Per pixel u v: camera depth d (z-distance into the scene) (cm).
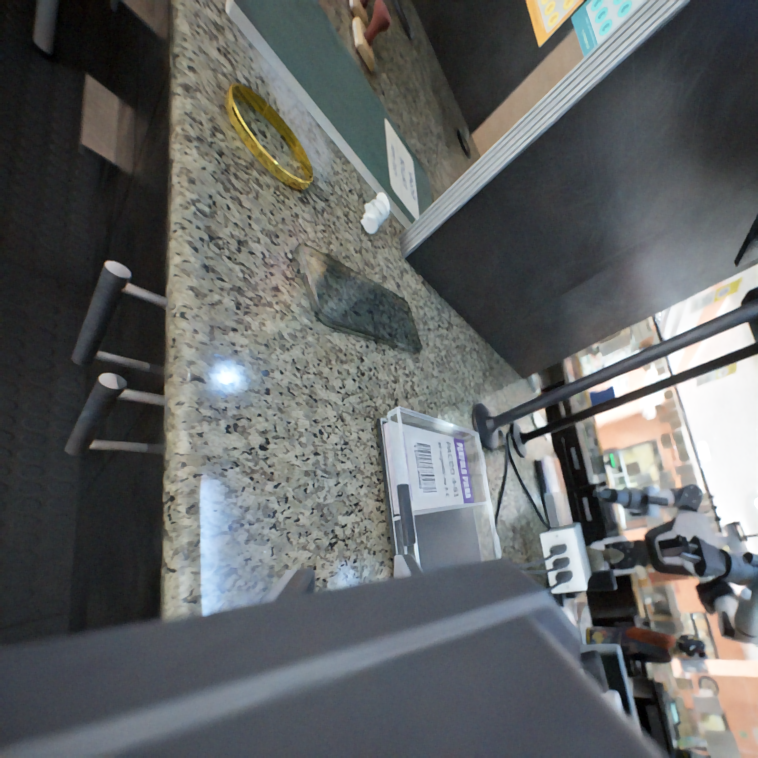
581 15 35.4
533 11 38.9
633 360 43.0
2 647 44.2
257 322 22.0
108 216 49.8
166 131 32.1
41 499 50.0
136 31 46.7
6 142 55.5
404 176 48.2
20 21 60.8
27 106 58.9
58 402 53.9
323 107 33.3
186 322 18.2
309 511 22.2
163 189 31.2
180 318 18.1
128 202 41.1
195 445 17.1
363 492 27.1
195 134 21.2
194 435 17.2
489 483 52.6
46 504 50.3
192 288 18.8
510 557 53.2
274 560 19.3
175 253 18.8
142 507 27.7
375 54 52.0
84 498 44.6
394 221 44.1
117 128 50.7
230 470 18.3
